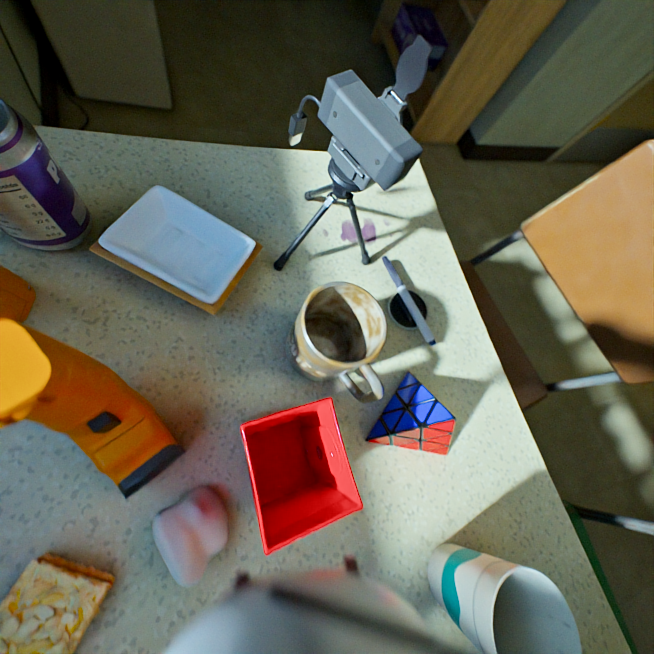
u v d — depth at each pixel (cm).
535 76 141.3
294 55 166.3
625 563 120.7
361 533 30.1
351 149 26.4
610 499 128.6
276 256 37.8
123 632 23.5
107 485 25.8
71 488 25.2
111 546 24.7
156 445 23.9
